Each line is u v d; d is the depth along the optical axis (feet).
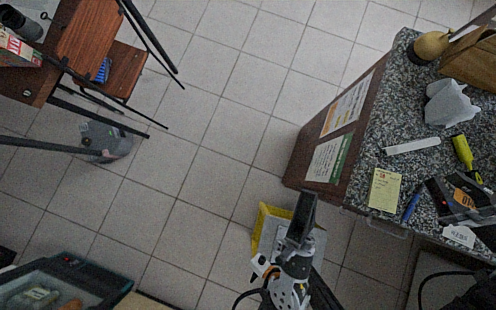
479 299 0.930
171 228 4.170
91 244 4.116
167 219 4.196
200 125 4.498
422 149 1.372
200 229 4.170
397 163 1.357
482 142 1.382
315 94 4.622
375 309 3.966
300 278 0.822
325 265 4.080
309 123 3.782
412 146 1.230
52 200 4.241
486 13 3.759
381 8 4.963
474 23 3.988
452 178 1.125
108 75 3.072
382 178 1.312
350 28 4.877
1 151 4.388
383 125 1.396
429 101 1.346
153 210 4.222
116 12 2.322
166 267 4.059
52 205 4.225
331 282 4.034
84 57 2.119
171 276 4.034
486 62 1.289
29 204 4.226
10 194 4.254
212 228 4.175
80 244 4.114
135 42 4.791
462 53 1.298
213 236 4.151
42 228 4.156
